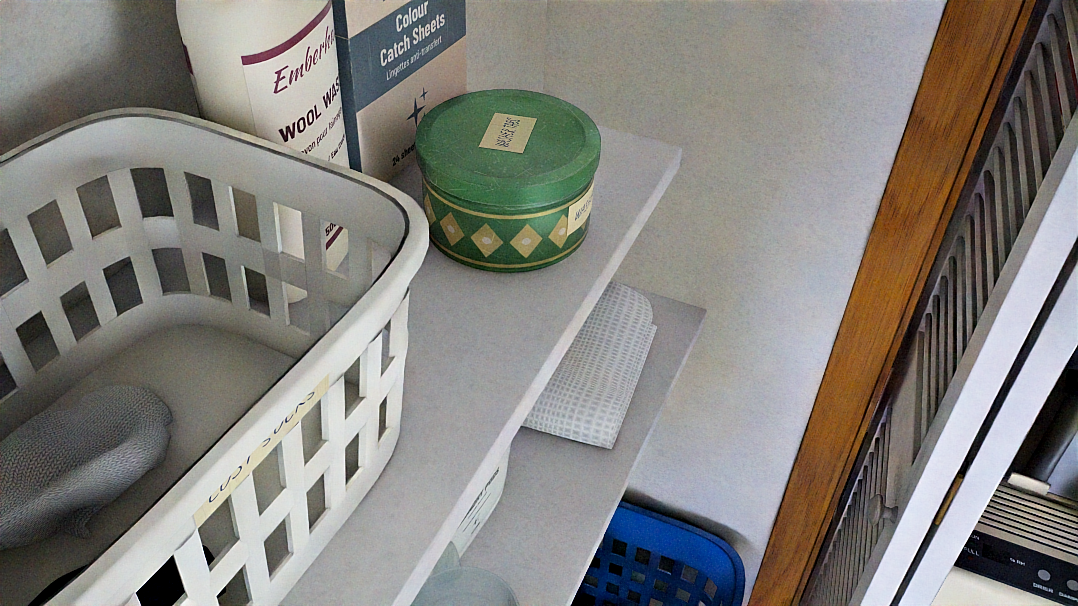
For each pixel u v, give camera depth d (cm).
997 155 92.6
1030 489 157.2
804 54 93.5
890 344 108.2
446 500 42.8
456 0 60.5
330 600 39.0
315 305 45.4
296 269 44.7
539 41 102.9
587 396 89.0
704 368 123.9
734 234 109.5
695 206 109.4
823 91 95.0
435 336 50.6
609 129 66.7
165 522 27.3
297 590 39.2
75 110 47.8
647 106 104.1
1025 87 86.6
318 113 47.5
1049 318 74.9
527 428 91.0
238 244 45.6
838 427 118.6
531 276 54.6
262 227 44.2
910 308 105.9
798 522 132.0
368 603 38.9
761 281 112.0
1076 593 142.6
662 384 95.9
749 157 102.8
